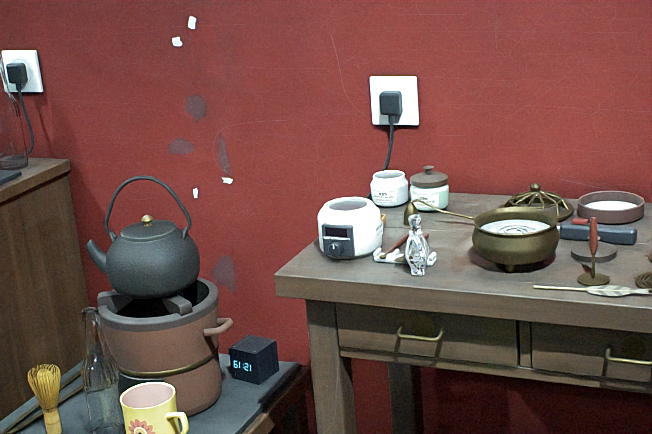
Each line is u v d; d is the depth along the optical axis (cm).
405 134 179.9
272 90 187.5
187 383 174.7
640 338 133.6
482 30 168.5
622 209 156.4
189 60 192.5
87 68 202.4
